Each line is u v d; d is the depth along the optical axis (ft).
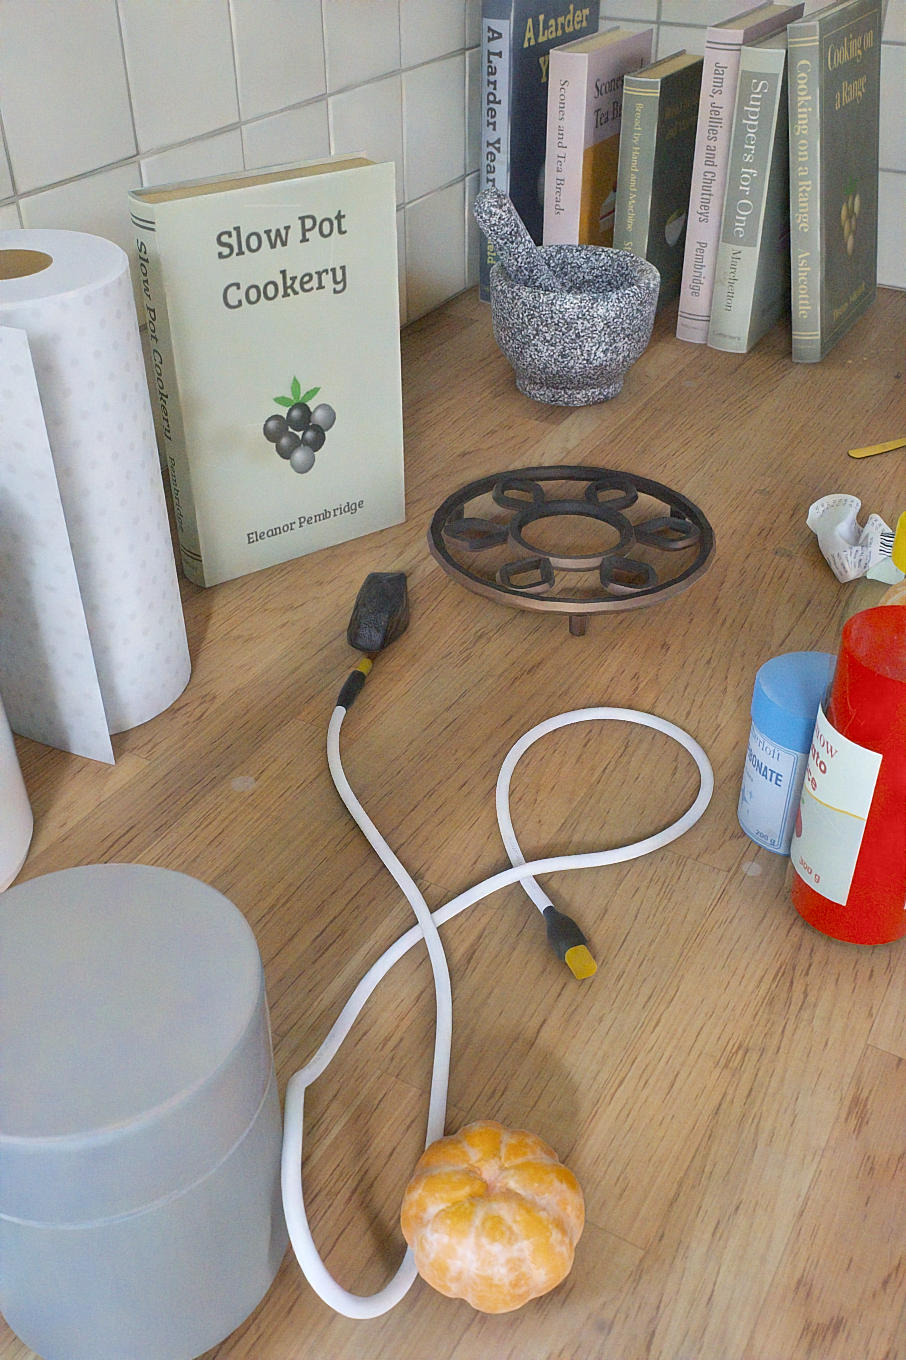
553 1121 1.563
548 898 1.868
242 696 2.271
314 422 2.523
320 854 1.944
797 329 3.454
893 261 3.935
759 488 2.905
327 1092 1.598
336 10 3.038
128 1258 1.156
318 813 2.019
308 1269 1.264
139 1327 1.224
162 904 1.254
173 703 2.255
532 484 2.780
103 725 2.062
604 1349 1.340
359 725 2.202
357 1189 1.490
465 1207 1.326
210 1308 1.260
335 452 2.588
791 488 2.905
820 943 1.795
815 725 1.690
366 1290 1.392
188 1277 1.211
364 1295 1.388
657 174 3.500
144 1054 1.109
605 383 3.244
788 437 3.121
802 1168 1.510
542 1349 1.340
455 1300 1.383
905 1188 1.489
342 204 2.329
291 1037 1.667
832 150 3.291
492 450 3.069
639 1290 1.391
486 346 3.607
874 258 3.781
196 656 2.372
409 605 2.512
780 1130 1.552
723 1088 1.601
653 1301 1.381
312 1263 1.265
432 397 3.323
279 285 2.335
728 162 3.320
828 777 1.658
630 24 3.968
